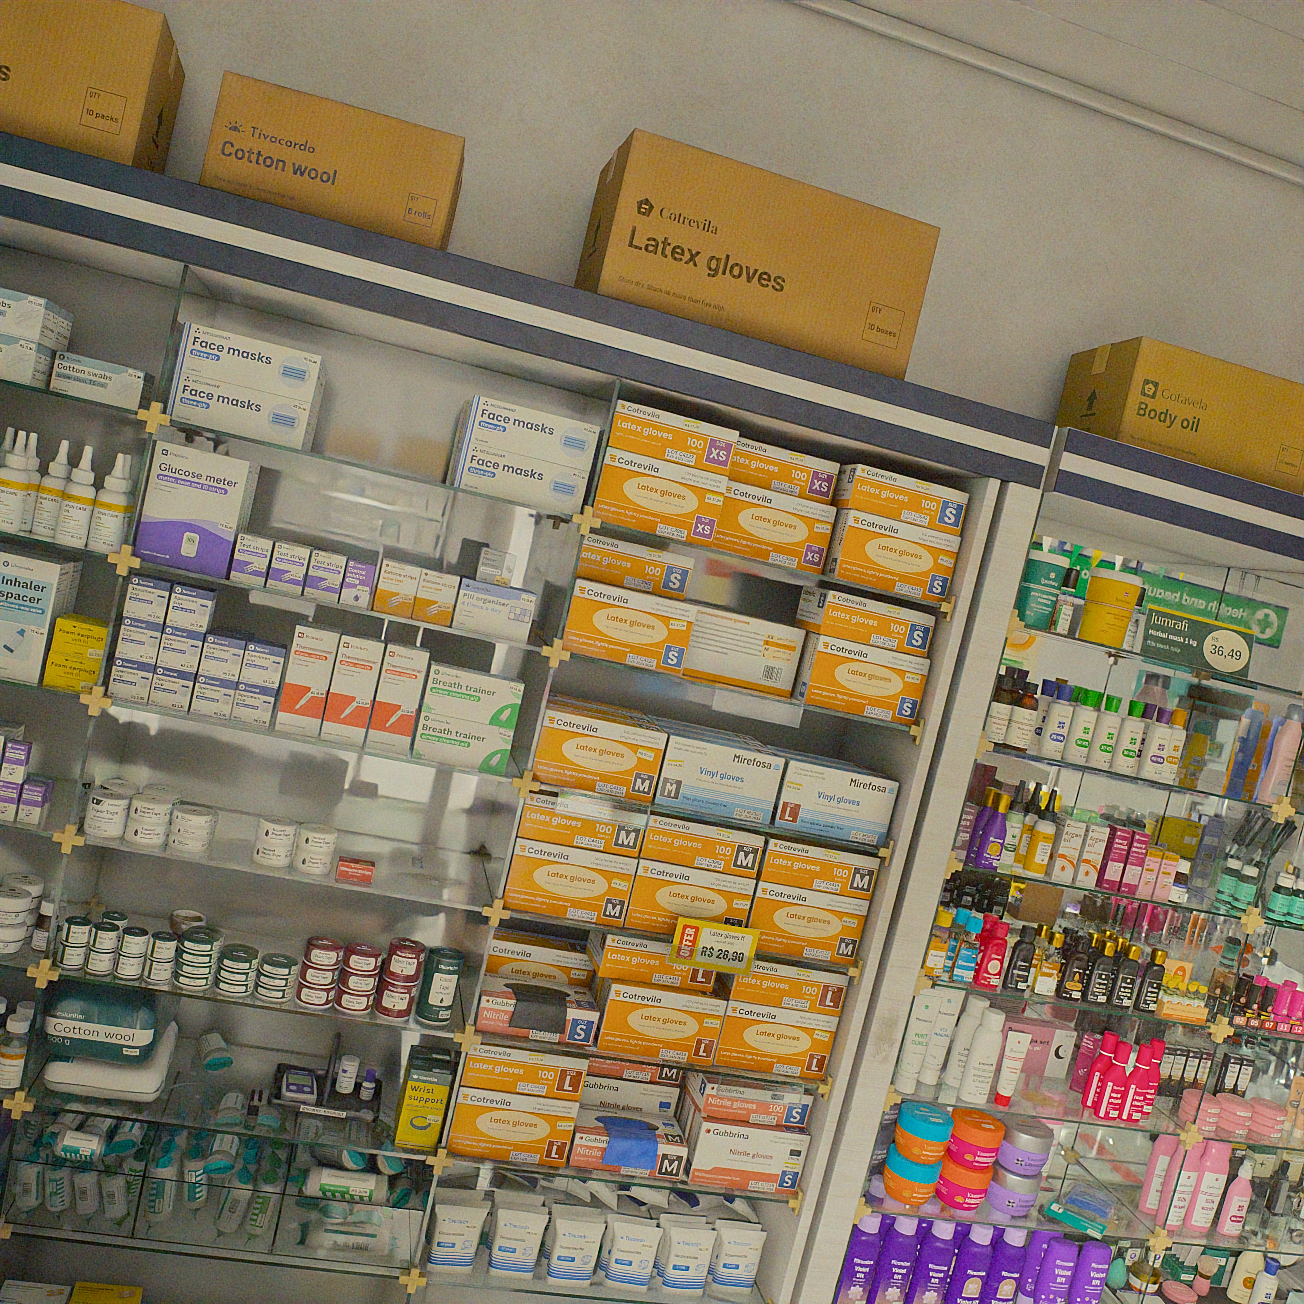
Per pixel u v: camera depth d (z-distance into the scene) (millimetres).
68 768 2040
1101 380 2156
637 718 2036
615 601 1894
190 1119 2049
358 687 1834
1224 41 1974
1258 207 2375
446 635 2139
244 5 1977
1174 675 2431
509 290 1771
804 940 2020
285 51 1998
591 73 2099
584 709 1990
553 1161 1977
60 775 2039
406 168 1770
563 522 2135
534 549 2153
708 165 1844
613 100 2111
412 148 1769
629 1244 2030
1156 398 2063
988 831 2069
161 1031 1915
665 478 1885
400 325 1820
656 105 2126
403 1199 2064
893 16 2168
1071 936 2165
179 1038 2127
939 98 2224
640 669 2215
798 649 2017
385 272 1733
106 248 1720
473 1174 2091
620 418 1862
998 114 2250
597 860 1933
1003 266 2285
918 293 1945
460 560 2130
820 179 2198
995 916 2132
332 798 2132
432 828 2173
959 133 2239
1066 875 2102
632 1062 2113
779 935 2011
